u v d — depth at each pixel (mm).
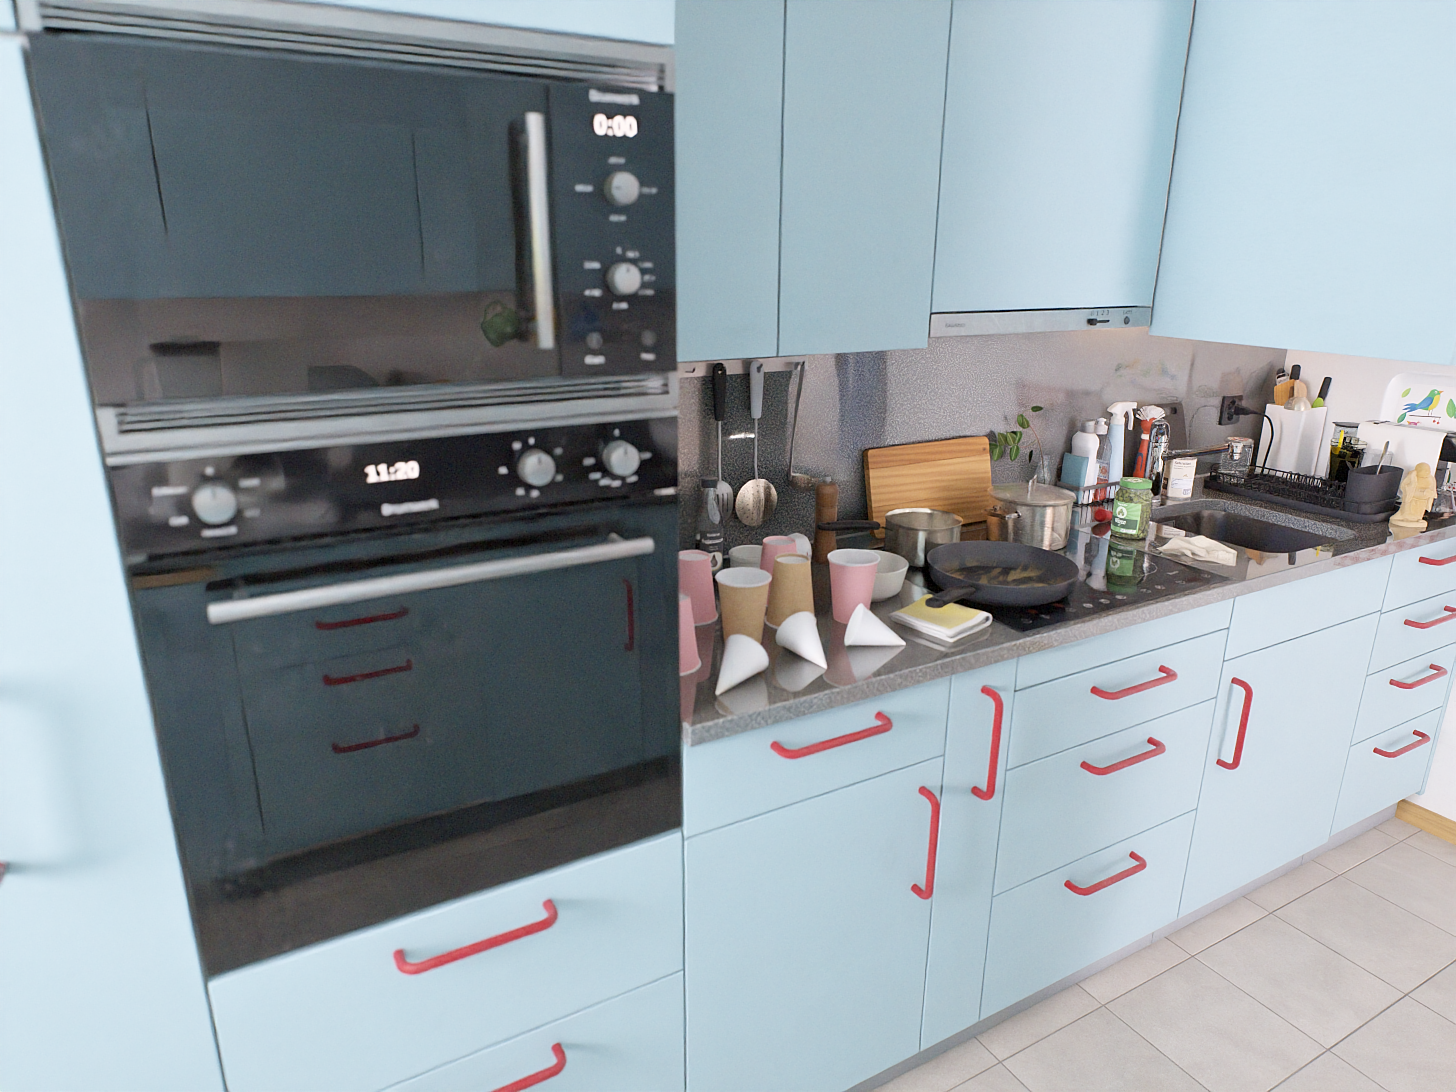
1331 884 2380
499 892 1200
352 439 967
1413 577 2227
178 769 974
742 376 1869
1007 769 1661
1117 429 2387
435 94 925
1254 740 2056
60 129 791
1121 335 2385
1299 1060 1859
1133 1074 1825
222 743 988
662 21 1012
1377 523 2234
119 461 871
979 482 2214
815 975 1543
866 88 1473
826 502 1881
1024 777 1682
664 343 1113
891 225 1564
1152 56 1753
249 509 937
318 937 1099
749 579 1542
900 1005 1678
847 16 1424
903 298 1616
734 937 1429
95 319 838
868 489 2069
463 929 1188
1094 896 1901
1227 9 1723
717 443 1881
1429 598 2303
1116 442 2394
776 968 1493
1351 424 2515
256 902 1052
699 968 1409
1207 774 1995
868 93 1477
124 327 850
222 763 994
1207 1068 1839
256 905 1053
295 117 872
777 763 1378
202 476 909
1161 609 1720
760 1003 1496
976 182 1628
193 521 915
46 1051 977
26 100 773
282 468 942
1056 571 1827
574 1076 1344
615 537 1132
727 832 1365
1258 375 2718
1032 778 1694
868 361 2013
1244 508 2400
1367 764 2373
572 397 1133
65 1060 989
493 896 1197
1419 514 2207
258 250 886
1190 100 1816
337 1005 1129
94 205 816
